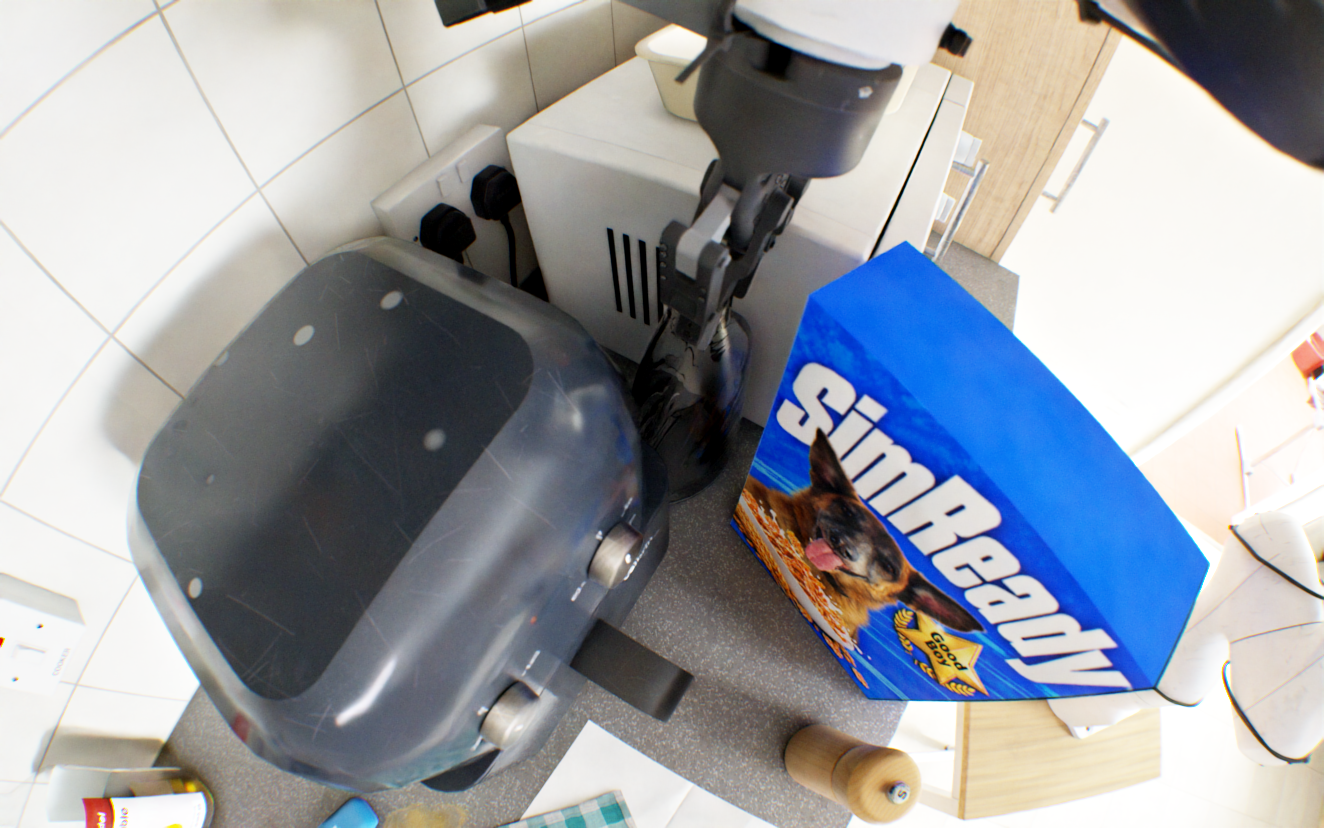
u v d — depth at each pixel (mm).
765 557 426
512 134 361
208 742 331
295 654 135
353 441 177
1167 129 644
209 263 263
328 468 171
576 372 201
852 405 210
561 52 465
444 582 158
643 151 339
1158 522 142
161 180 203
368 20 272
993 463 158
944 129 380
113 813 179
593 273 453
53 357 173
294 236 321
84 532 221
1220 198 643
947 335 187
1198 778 832
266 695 127
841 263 294
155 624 300
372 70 302
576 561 202
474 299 216
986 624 192
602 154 338
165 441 177
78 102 127
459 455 174
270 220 295
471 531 166
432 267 235
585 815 335
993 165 549
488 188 422
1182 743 913
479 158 418
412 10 297
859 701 380
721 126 164
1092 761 451
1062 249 1036
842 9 107
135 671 281
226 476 168
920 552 216
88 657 230
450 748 163
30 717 165
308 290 222
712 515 472
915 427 180
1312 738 141
